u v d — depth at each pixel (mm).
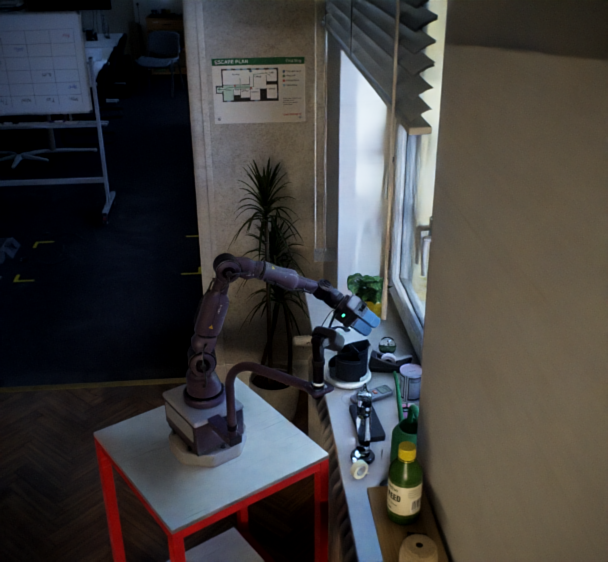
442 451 1632
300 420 3939
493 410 1276
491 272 1254
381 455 2366
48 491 3475
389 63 1758
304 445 2404
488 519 1331
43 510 3365
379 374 2809
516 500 1184
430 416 1727
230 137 3594
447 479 1601
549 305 1021
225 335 4063
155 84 11454
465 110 1357
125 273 5539
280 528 3256
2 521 3307
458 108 1400
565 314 971
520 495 1165
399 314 3222
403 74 1633
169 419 2386
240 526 3024
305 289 2245
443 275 1559
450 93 1448
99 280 5437
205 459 2301
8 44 5906
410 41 1512
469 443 1426
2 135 8942
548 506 1056
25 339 4702
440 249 1573
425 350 1747
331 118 3306
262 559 2772
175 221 6449
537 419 1082
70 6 11249
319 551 2524
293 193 3743
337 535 2478
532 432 1103
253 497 2231
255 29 3389
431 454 1734
